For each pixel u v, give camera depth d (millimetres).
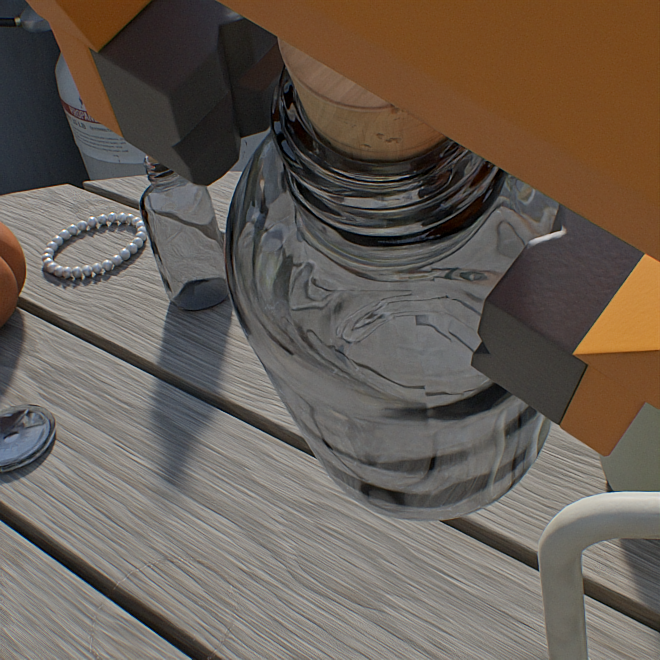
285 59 77
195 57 93
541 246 84
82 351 589
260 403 529
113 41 94
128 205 719
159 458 511
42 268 663
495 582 422
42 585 461
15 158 1687
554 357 82
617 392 79
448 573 429
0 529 492
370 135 78
